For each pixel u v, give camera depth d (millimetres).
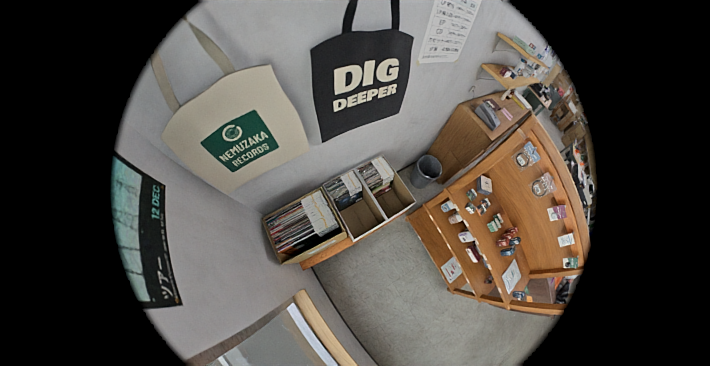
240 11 147
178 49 121
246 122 346
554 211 392
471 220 746
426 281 1338
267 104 346
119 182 95
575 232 284
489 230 725
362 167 1014
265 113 363
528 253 628
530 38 448
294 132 479
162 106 182
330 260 1405
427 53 478
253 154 453
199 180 428
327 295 1248
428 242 1358
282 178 747
